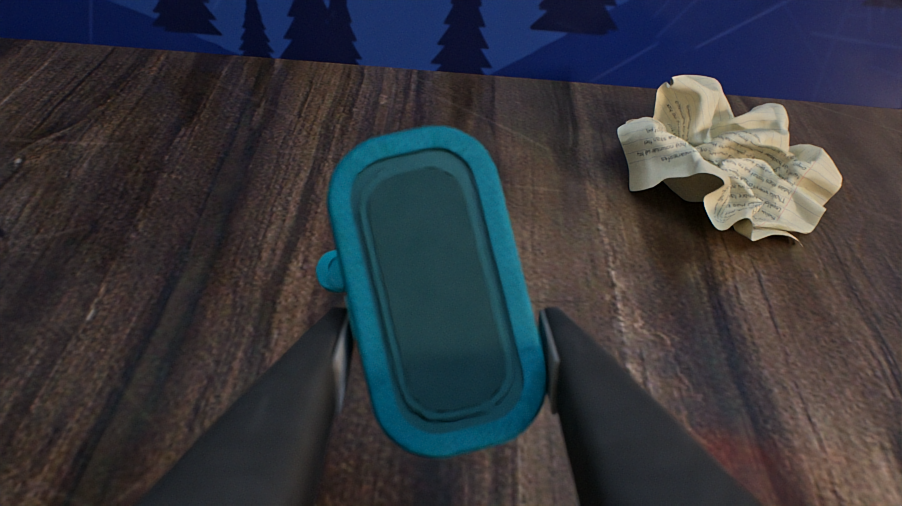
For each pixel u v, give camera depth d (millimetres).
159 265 449
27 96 592
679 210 526
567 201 526
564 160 567
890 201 552
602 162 568
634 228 507
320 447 146
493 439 168
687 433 135
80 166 523
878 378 414
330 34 652
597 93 654
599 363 160
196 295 432
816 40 633
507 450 363
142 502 117
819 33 629
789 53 642
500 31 643
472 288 171
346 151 558
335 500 337
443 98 630
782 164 540
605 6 625
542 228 500
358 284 171
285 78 640
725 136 534
